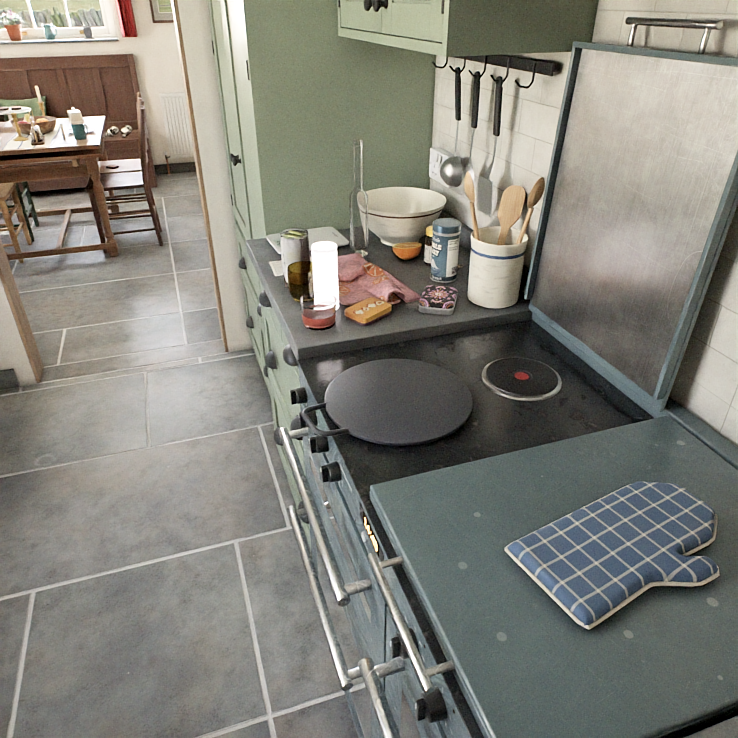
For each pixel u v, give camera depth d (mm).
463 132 1713
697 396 1069
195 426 2568
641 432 1036
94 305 3576
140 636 1730
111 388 2821
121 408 2684
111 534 2058
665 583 753
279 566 1938
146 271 4010
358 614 1128
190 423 2587
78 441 2488
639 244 1074
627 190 1084
